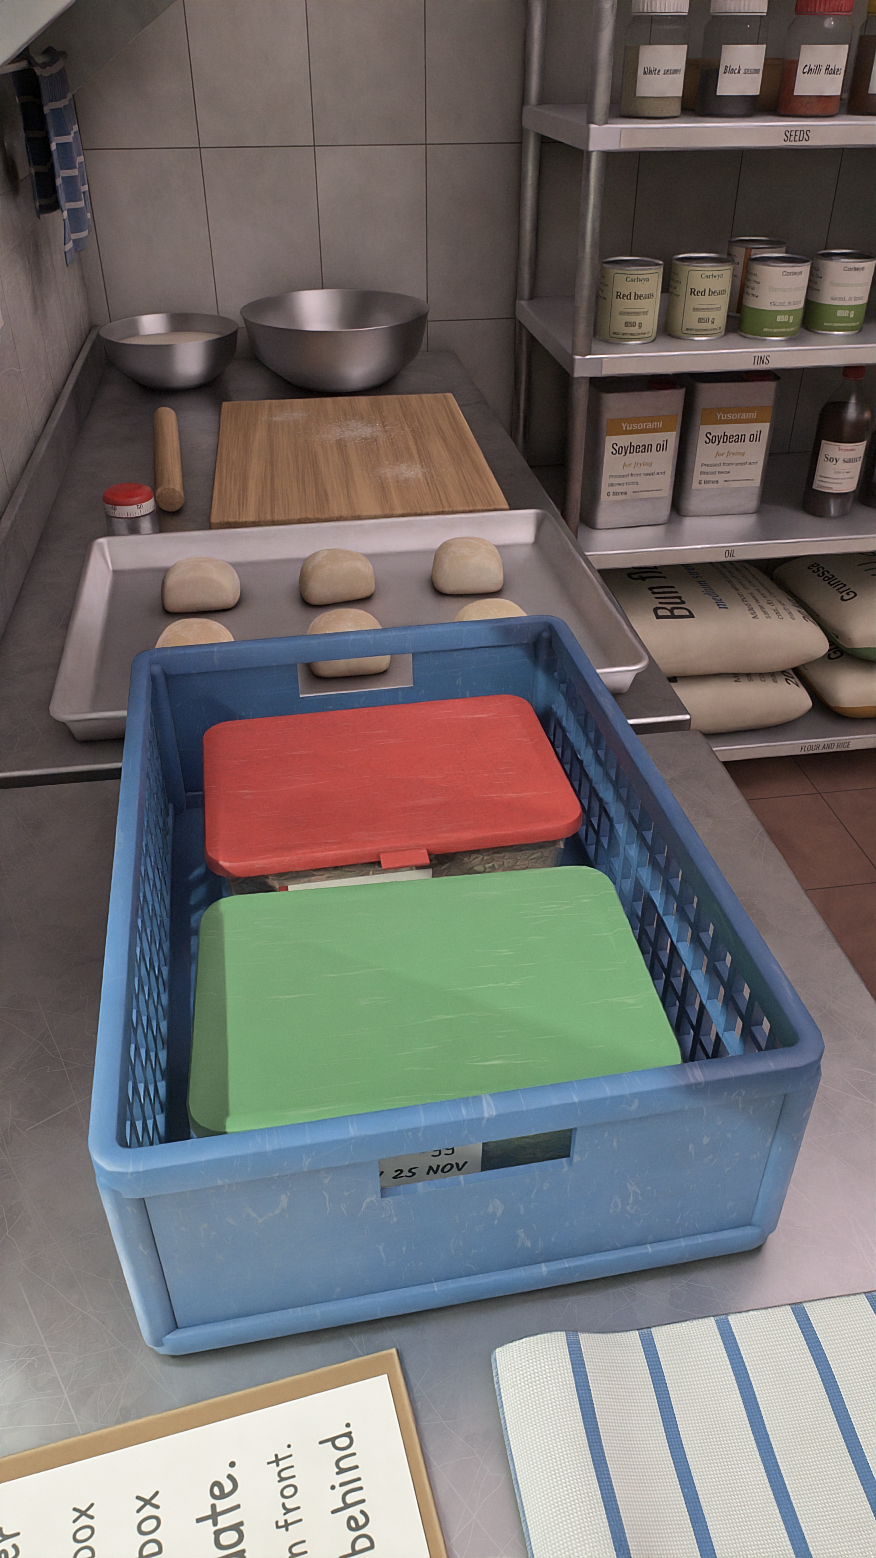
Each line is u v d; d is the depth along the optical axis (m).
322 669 1.060
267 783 0.747
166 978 0.711
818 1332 0.536
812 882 2.131
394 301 2.011
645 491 2.018
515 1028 0.565
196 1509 0.473
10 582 1.201
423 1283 0.538
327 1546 0.462
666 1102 0.485
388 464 1.524
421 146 1.961
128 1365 0.528
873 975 1.923
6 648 1.130
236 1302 0.517
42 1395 0.517
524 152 1.962
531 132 1.939
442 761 0.769
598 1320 0.546
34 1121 0.645
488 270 2.096
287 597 1.222
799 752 2.285
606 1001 0.581
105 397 1.879
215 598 1.179
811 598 2.333
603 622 1.124
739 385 1.961
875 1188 0.608
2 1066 0.679
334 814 0.718
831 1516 0.470
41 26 0.735
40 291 1.593
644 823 0.695
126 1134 0.509
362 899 0.648
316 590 1.188
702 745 0.978
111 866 0.839
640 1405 0.504
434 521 1.325
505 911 0.640
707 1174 0.531
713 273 1.778
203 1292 0.508
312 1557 0.458
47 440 1.469
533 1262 0.546
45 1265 0.571
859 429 1.988
